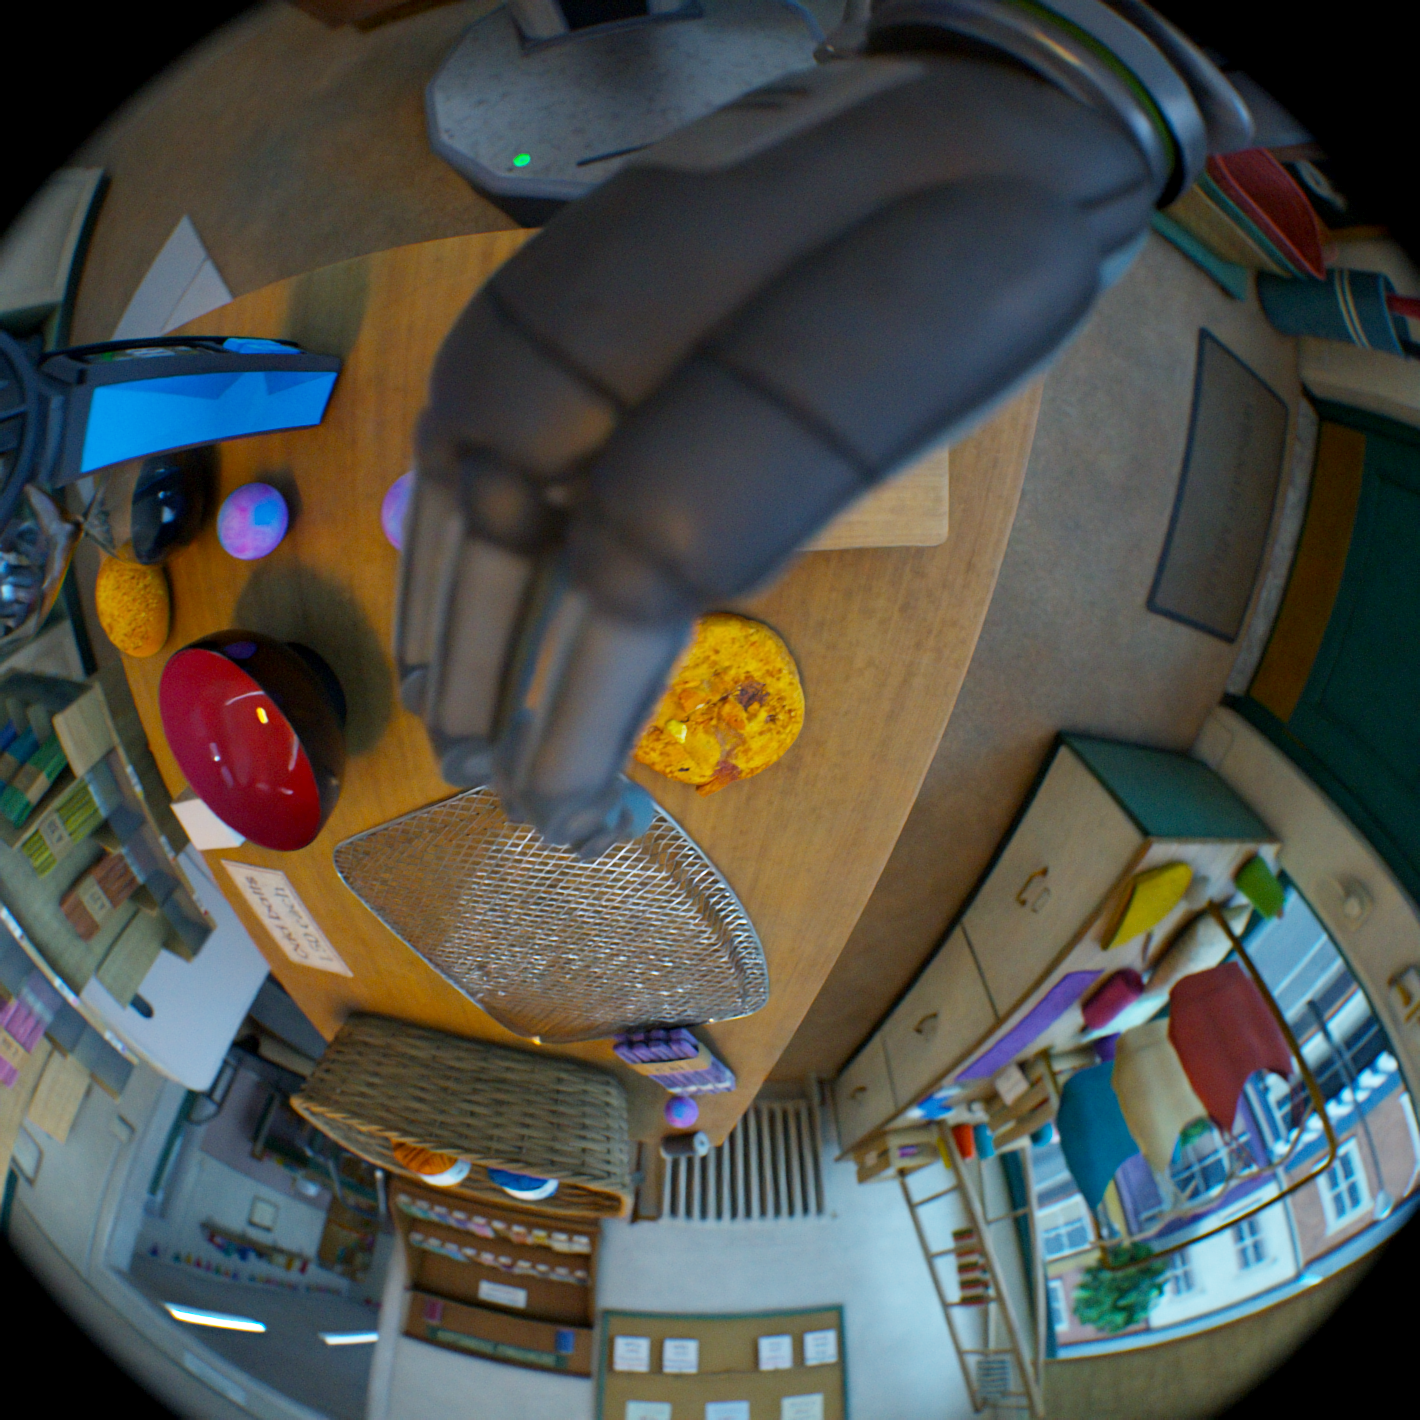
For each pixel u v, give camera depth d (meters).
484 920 0.326
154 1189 0.871
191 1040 0.593
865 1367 0.883
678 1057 0.377
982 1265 0.957
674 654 0.060
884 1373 0.842
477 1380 0.709
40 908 0.210
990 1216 1.255
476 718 0.089
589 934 0.328
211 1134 2.219
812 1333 1.049
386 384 0.160
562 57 0.253
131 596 0.169
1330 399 0.436
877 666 0.226
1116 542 0.845
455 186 0.514
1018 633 0.971
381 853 0.291
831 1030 1.809
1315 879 0.604
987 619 0.959
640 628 0.054
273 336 0.138
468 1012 0.402
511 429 0.051
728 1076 0.433
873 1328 1.047
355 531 0.193
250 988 0.791
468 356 0.053
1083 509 0.819
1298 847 0.679
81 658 0.916
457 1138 0.334
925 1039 1.346
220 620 0.211
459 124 0.309
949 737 1.107
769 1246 1.412
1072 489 0.801
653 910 0.313
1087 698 1.044
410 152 0.445
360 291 0.135
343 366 0.153
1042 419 0.737
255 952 0.846
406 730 0.247
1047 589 0.916
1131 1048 0.744
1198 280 0.466
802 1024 1.774
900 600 0.210
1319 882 0.589
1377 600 0.473
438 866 0.300
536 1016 0.396
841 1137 1.710
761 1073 0.450
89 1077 0.208
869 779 0.259
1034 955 0.979
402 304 0.142
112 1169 0.646
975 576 0.202
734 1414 0.718
